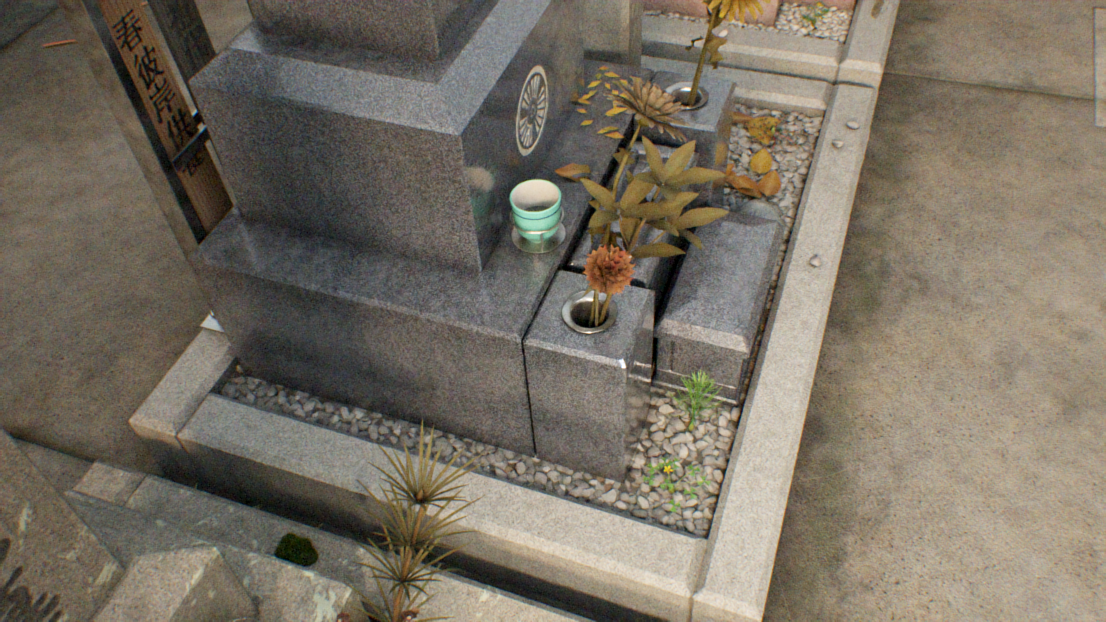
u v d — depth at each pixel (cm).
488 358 123.8
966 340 165.1
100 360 173.6
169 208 136.7
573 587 130.9
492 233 127.2
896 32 232.0
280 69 116.3
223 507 132.1
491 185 122.7
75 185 209.5
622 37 172.0
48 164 215.2
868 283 175.7
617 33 171.4
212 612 96.2
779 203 173.1
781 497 128.5
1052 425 152.3
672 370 142.6
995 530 140.4
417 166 115.5
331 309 128.8
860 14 209.3
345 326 130.8
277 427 141.0
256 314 137.1
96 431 162.5
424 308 122.7
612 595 128.2
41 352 175.8
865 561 138.1
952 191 191.6
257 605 106.4
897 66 222.3
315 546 127.0
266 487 144.7
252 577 108.7
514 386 126.5
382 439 141.6
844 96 189.2
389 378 136.9
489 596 120.7
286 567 109.3
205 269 133.0
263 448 138.6
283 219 133.7
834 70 199.4
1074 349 162.5
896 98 213.9
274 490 144.4
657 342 139.2
